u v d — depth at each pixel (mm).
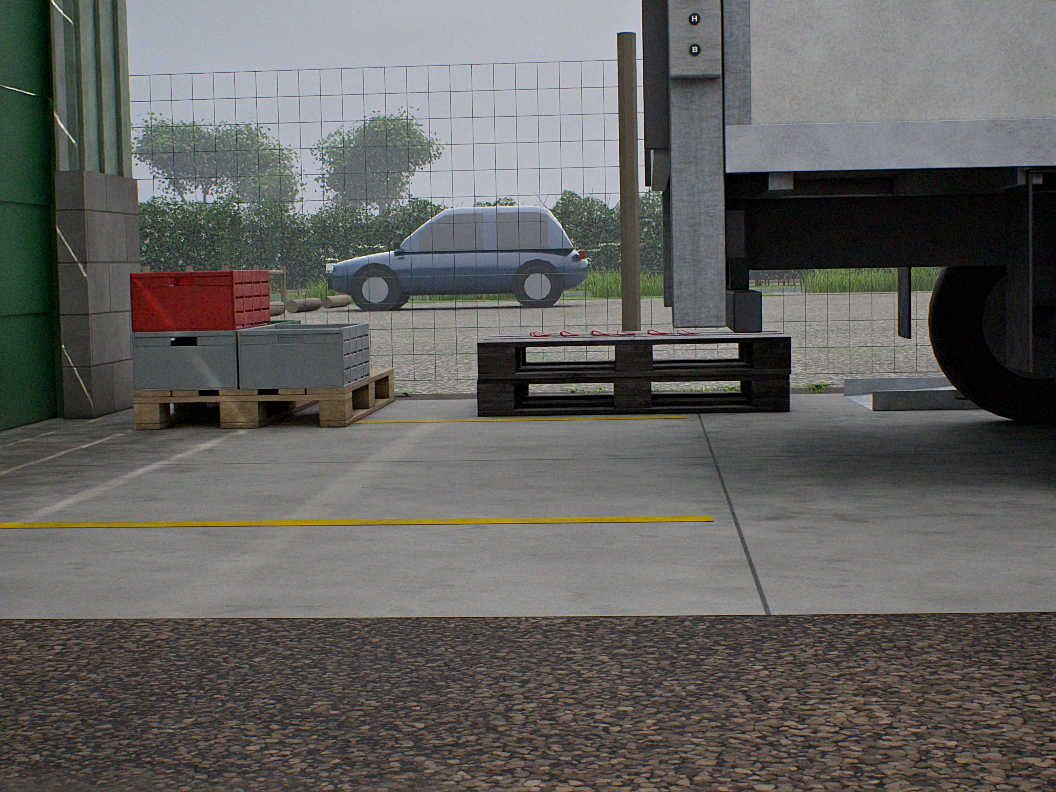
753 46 3876
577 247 41806
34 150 6617
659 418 6237
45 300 6745
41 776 1921
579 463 4880
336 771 1921
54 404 6856
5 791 1866
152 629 2714
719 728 2066
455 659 2464
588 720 2117
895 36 3852
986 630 2575
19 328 6482
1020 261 3976
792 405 6699
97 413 6825
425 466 4887
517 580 3073
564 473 4651
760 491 4198
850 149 3876
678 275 3936
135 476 4790
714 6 3826
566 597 2905
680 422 6080
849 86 3868
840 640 2532
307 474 4753
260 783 1881
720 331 6998
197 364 6201
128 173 7281
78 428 6354
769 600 2840
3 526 3859
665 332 7014
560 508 3979
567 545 3448
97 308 6844
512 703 2208
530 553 3361
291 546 3507
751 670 2358
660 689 2264
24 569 3292
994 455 4852
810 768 1893
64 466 5081
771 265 4493
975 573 3039
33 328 6632
